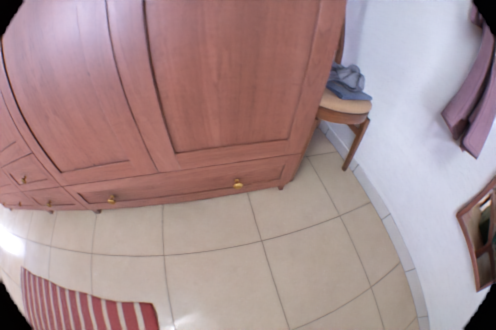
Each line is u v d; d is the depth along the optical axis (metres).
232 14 0.228
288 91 0.387
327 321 0.380
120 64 0.226
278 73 0.344
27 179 0.276
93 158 0.365
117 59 0.216
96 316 0.258
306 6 0.229
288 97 0.400
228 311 0.423
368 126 0.738
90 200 0.495
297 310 0.427
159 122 0.353
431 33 0.227
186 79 0.306
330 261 0.560
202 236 0.619
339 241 0.619
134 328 0.292
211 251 0.581
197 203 0.719
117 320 0.289
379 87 0.607
